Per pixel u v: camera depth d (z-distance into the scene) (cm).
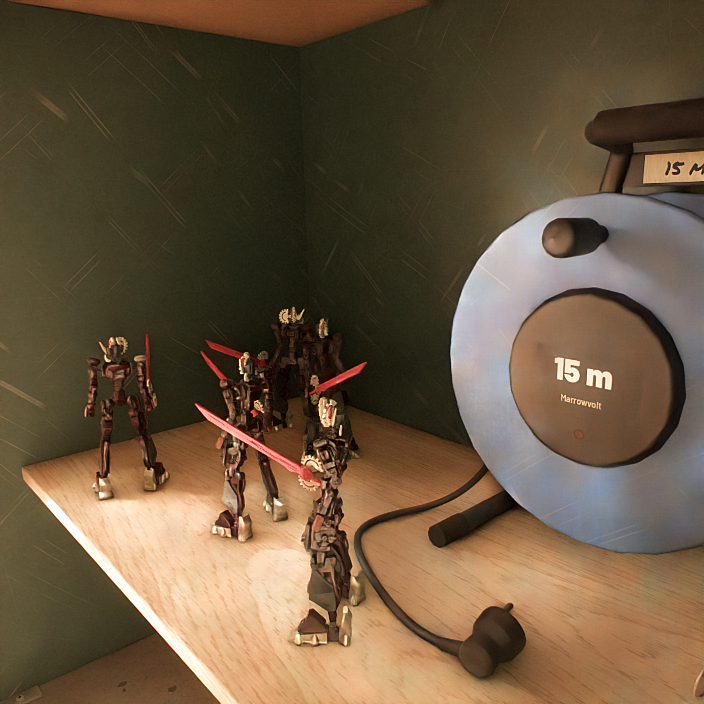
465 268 81.8
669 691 42.9
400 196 88.4
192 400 97.4
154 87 86.4
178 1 75.9
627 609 51.5
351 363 102.6
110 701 86.3
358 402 102.9
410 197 87.0
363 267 96.6
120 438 91.1
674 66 59.2
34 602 87.1
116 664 93.3
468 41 75.8
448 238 83.1
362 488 74.4
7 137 76.3
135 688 88.5
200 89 90.5
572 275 49.2
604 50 63.9
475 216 79.2
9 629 85.5
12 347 80.3
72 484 77.4
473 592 54.2
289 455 84.7
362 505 70.2
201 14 81.3
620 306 45.6
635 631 48.9
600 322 46.9
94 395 70.9
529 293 52.2
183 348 95.1
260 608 52.8
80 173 82.1
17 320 80.1
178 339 94.4
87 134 81.9
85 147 82.0
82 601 91.4
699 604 51.9
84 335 85.7
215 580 56.9
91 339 86.3
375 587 54.4
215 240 95.7
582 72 65.9
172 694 87.3
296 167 102.7
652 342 44.3
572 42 66.2
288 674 45.3
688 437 44.8
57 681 90.2
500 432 56.7
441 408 89.1
